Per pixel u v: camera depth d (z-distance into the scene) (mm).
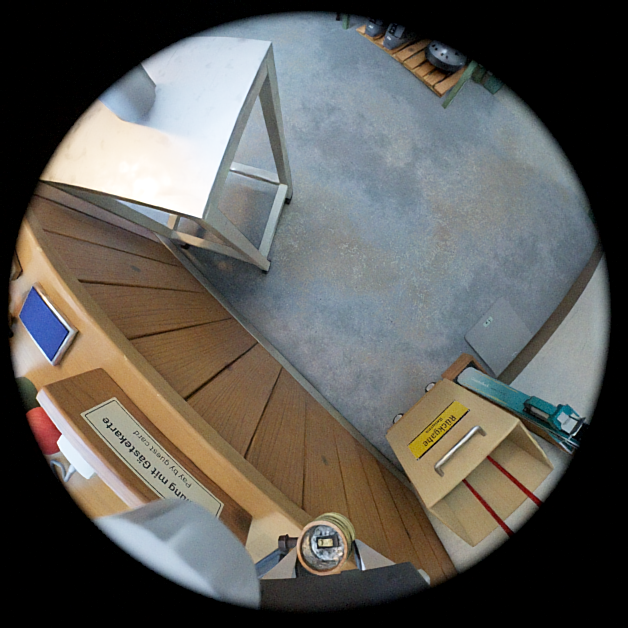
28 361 332
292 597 80
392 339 1287
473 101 1238
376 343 1287
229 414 505
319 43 1225
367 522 573
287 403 803
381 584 82
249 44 432
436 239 1268
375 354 1289
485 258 1272
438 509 748
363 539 497
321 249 1269
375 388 1296
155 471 278
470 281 1277
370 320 1283
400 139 1248
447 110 1242
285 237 1267
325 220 1264
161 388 349
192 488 300
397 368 1292
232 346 808
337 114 1243
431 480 765
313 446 699
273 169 1254
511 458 865
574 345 1012
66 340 320
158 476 275
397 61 1230
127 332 438
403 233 1267
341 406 1299
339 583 88
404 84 1236
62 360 332
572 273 1276
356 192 1259
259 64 435
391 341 1287
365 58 1229
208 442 341
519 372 1193
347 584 82
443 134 1247
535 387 1049
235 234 640
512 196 1260
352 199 1260
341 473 703
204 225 509
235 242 659
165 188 444
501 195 1260
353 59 1229
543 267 1274
